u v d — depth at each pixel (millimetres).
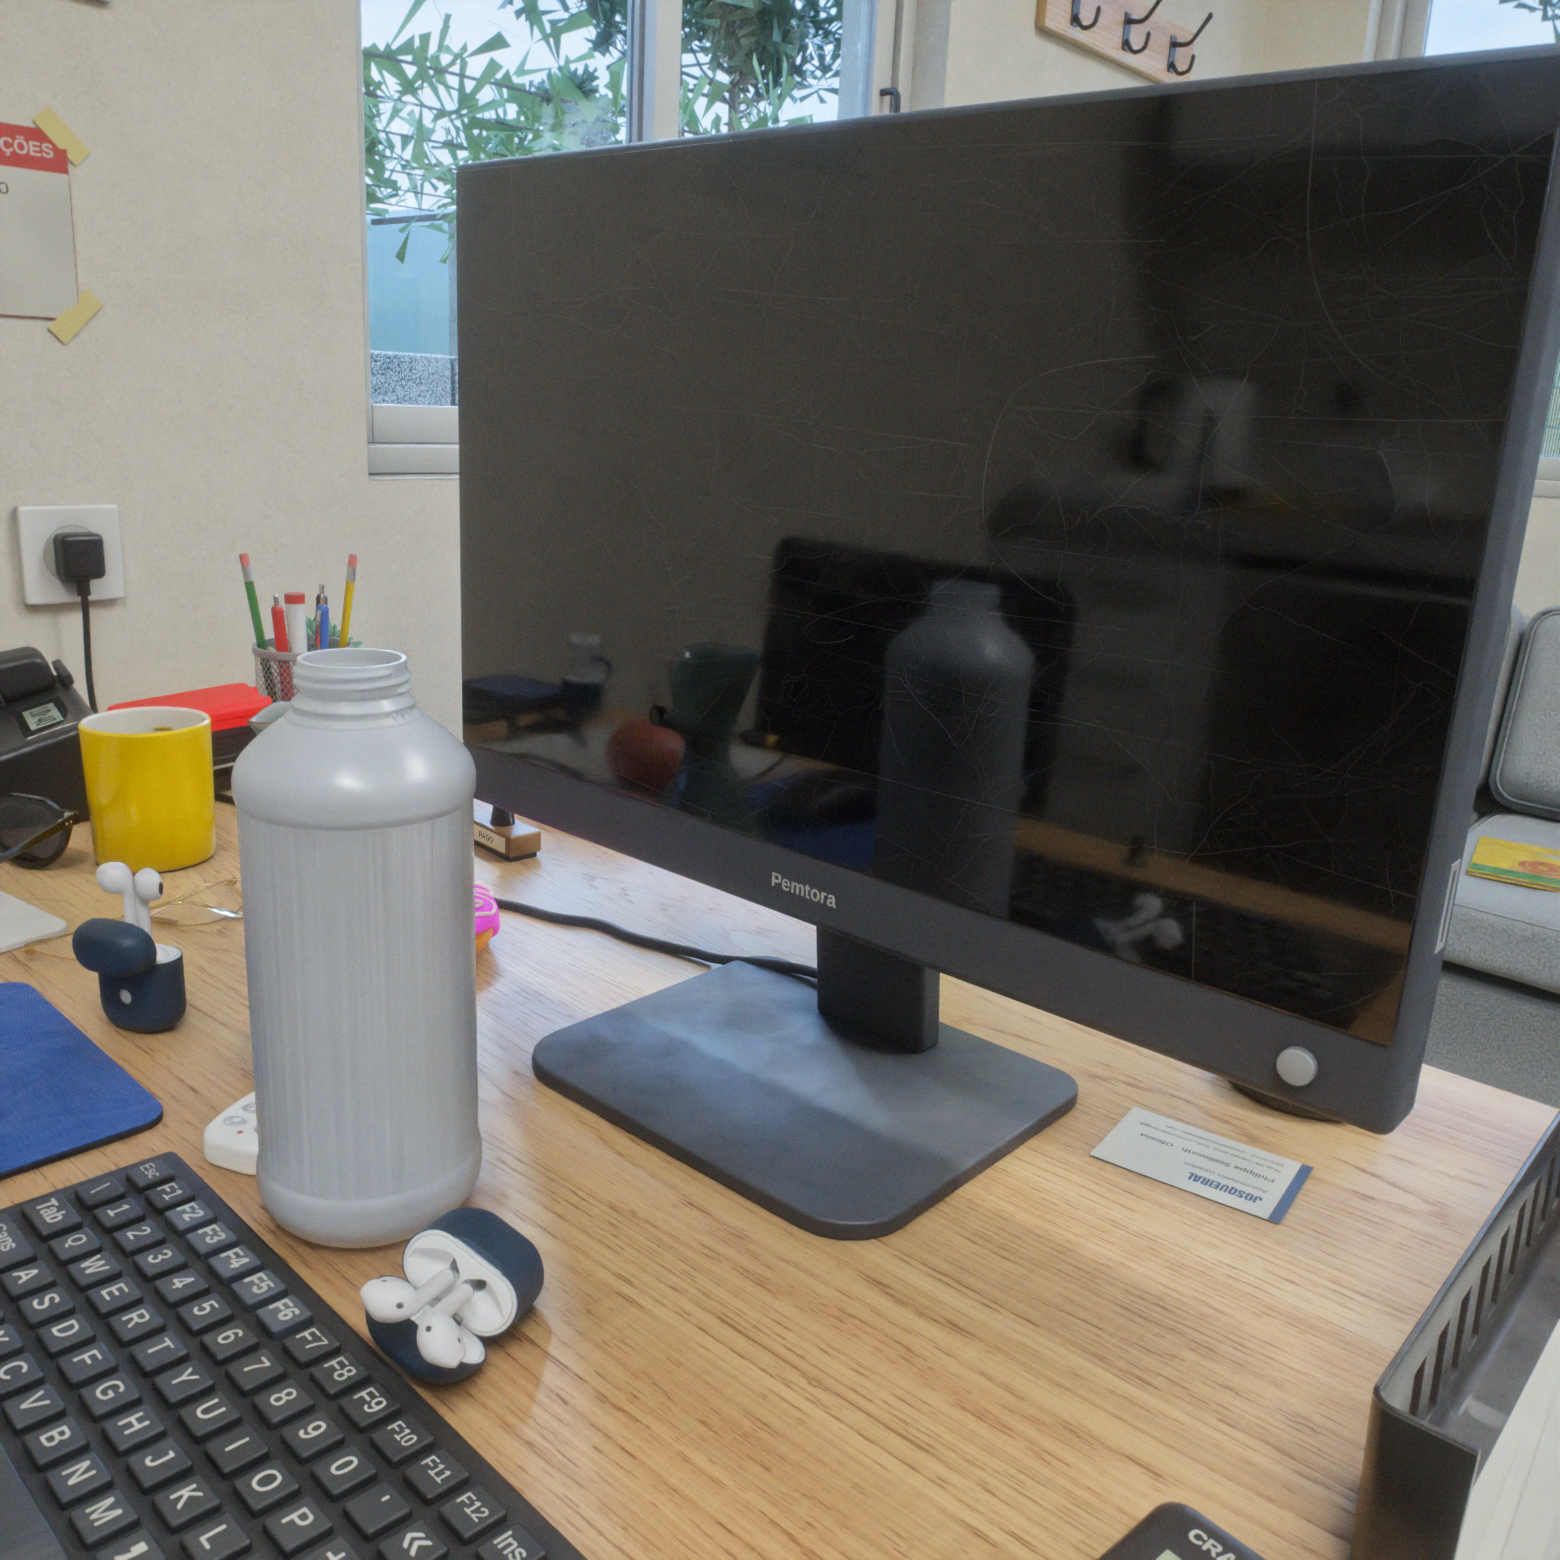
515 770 762
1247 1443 440
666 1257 521
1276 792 471
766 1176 562
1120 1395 459
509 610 739
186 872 889
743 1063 657
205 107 1181
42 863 876
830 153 548
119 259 1155
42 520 1143
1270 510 455
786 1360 468
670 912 866
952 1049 682
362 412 1359
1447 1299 419
